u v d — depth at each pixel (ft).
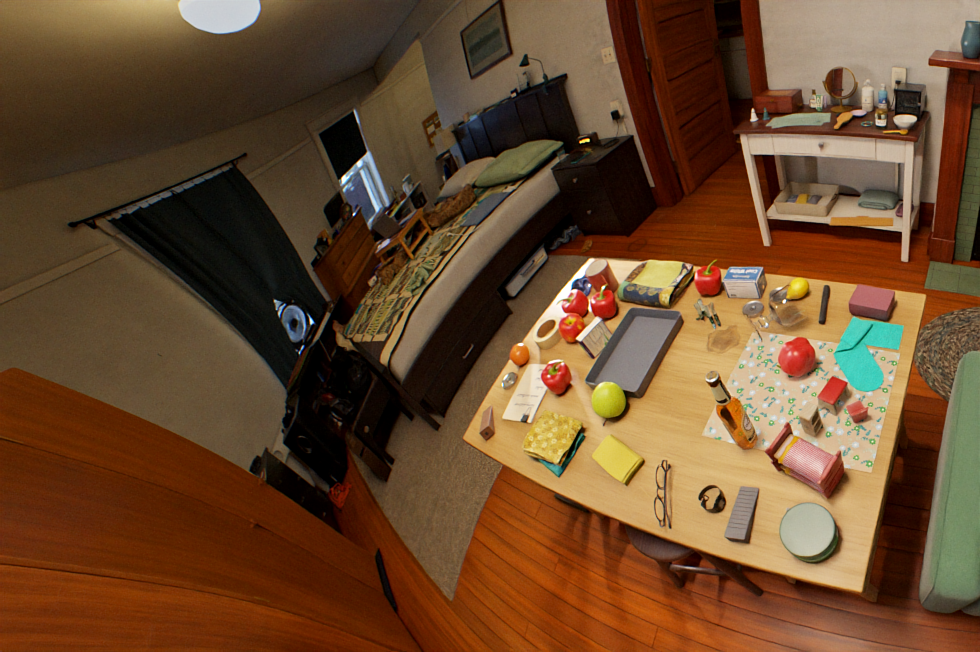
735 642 3.759
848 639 3.909
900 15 5.205
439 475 4.148
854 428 2.762
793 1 5.090
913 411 5.709
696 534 2.241
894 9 5.132
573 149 7.234
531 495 4.387
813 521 2.185
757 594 4.057
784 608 4.053
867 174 7.706
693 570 3.649
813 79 6.238
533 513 4.238
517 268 6.601
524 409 2.599
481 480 4.319
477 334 5.572
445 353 4.759
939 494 3.137
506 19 4.136
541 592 3.629
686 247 7.784
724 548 2.210
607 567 4.028
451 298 4.819
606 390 2.508
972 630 4.031
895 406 2.890
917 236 8.201
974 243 7.486
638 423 2.661
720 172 9.870
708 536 2.243
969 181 6.432
